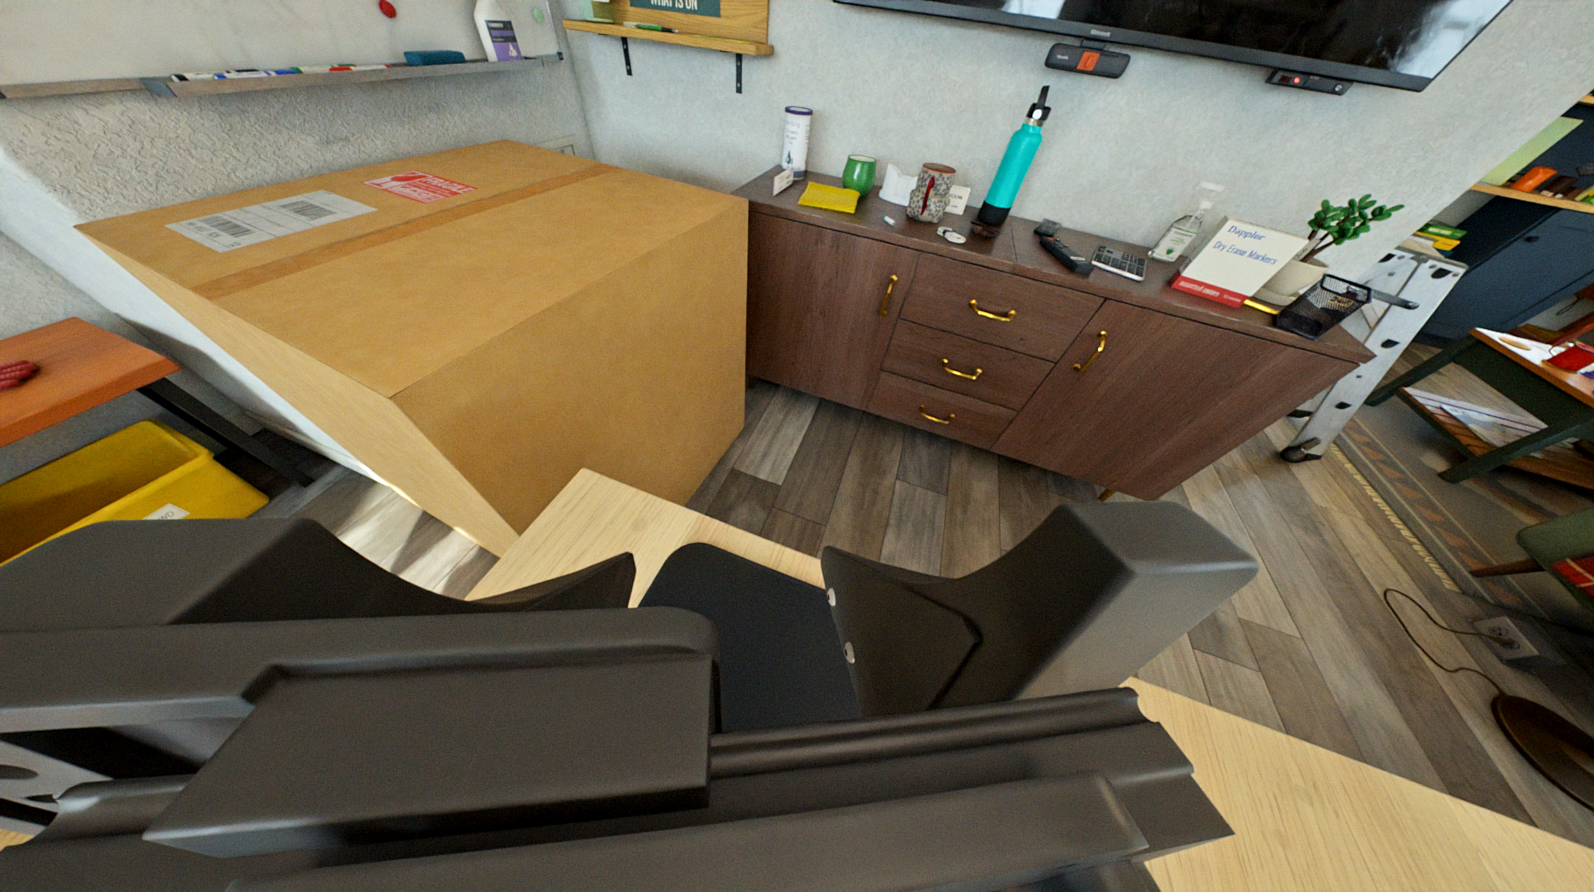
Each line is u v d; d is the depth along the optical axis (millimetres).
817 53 1037
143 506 847
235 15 638
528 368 505
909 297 1015
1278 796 249
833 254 1005
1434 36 659
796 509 1213
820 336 1197
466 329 457
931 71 985
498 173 828
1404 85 704
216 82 607
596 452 700
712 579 310
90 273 738
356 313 458
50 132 534
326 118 787
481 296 506
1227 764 259
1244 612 1116
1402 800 253
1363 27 678
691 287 778
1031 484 1370
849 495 1267
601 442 702
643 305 667
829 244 991
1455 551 1339
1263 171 901
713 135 1270
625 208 752
